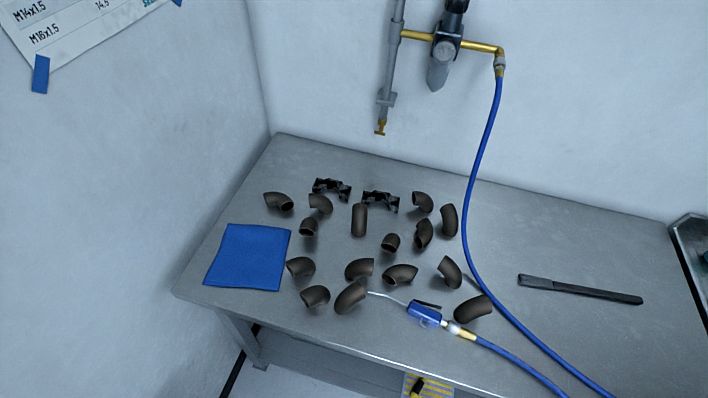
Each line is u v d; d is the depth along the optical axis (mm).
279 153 1106
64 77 477
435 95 906
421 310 771
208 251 867
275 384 1478
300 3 822
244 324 1127
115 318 690
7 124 425
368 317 781
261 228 902
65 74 477
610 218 1005
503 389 701
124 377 763
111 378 723
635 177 923
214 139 872
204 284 809
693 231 984
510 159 993
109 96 552
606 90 776
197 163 828
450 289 835
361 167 1085
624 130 834
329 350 1399
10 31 402
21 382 528
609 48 712
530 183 1039
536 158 966
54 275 537
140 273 729
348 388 1322
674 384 724
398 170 1085
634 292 856
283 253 864
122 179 620
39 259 507
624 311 822
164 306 843
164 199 744
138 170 651
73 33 472
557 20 701
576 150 912
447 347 748
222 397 1377
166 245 791
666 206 965
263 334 1426
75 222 550
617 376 728
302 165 1077
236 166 1020
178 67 686
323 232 922
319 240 905
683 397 709
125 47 558
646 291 859
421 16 768
